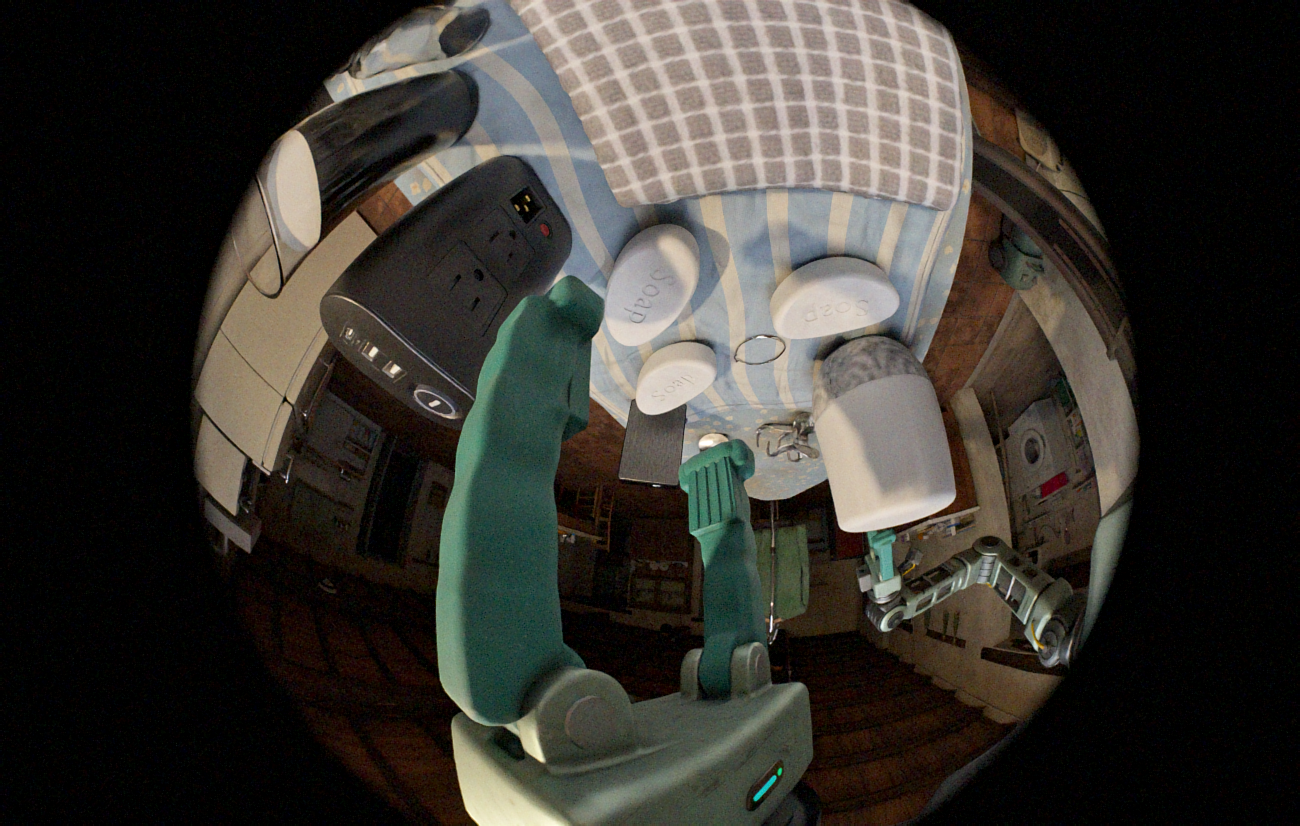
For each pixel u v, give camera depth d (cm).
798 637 387.1
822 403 21.8
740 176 8.1
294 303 39.5
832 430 20.3
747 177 8.1
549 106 8.6
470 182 8.6
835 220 13.5
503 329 6.7
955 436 146.8
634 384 30.9
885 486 15.2
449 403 9.7
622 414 36.6
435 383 8.5
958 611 111.8
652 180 8.6
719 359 26.4
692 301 20.9
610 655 265.1
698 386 25.9
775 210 13.9
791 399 30.9
